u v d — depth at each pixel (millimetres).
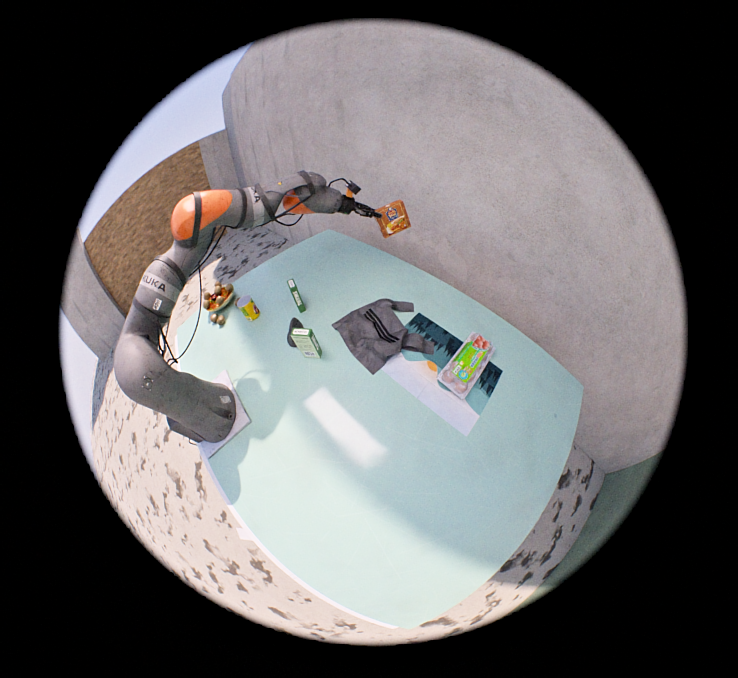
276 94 720
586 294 554
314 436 512
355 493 412
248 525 298
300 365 656
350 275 945
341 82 506
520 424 491
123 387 144
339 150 1071
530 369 609
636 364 318
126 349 168
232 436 475
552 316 797
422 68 258
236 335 740
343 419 546
